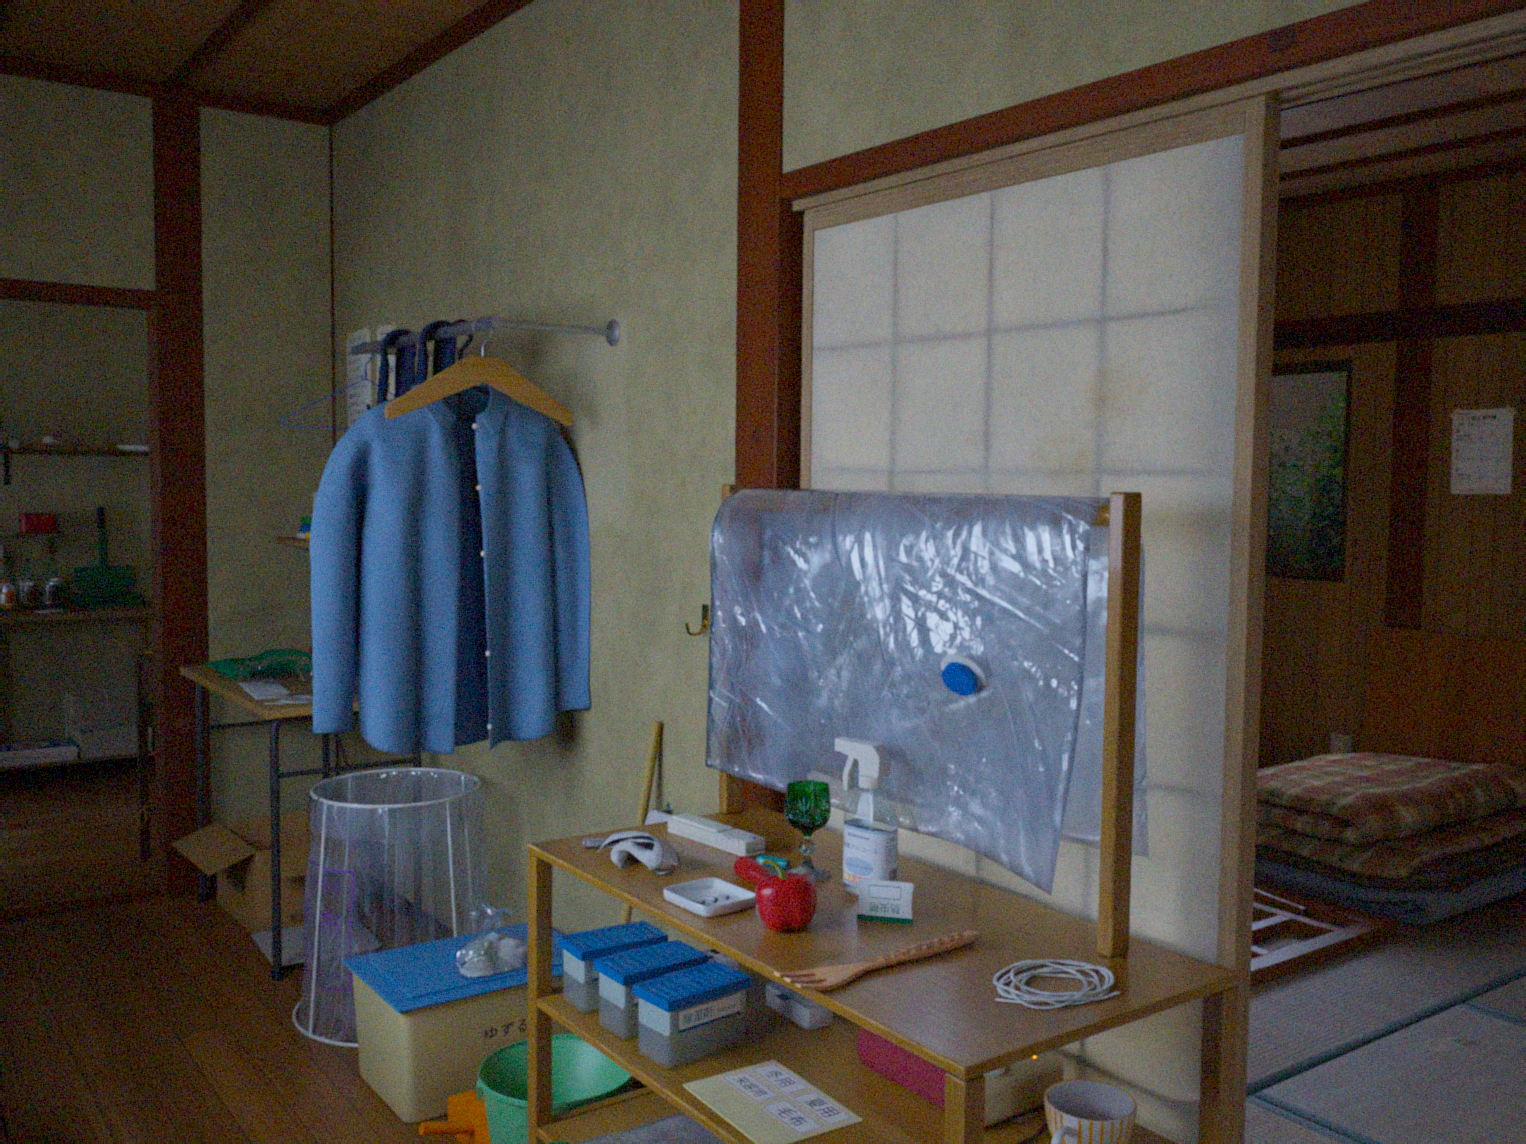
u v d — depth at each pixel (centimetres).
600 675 290.4
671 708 267.2
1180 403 171.7
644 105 268.7
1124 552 161.5
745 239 240.6
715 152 248.9
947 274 205.3
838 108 219.7
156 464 399.3
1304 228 528.4
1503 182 466.9
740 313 242.5
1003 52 189.8
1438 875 397.8
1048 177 188.3
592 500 291.0
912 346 212.2
